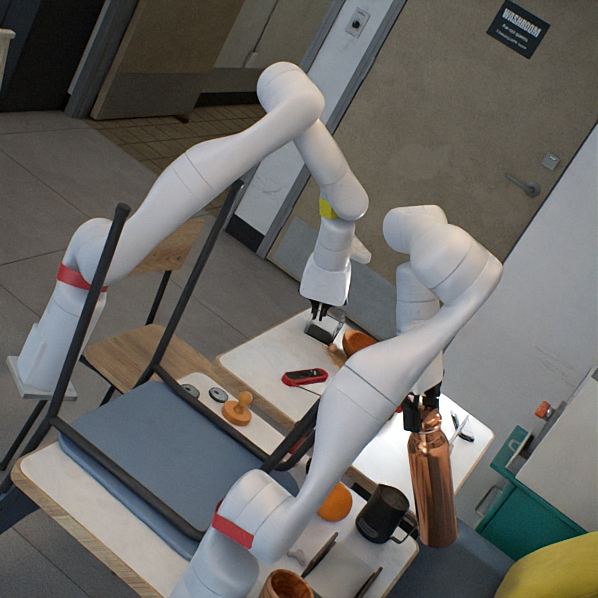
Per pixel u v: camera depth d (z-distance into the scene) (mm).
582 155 2870
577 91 4009
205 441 1895
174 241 2675
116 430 1787
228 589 1300
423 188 4365
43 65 4743
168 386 1992
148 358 2631
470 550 2598
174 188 1628
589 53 3960
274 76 1622
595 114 3997
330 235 1949
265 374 2254
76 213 4193
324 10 7062
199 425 1930
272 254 4749
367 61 4349
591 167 2866
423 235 1353
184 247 2727
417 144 4336
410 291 1611
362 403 1261
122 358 2569
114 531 1584
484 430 2575
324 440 1267
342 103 4436
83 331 1608
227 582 1296
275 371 2289
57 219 4062
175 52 5453
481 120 4197
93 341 3431
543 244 2969
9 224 3830
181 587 1339
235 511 1263
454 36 4174
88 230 1673
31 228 3890
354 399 1262
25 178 4234
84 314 1592
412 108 4313
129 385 2481
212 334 3891
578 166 2880
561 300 2980
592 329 2958
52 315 1717
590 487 2632
